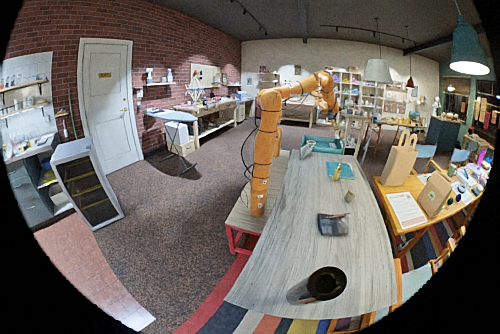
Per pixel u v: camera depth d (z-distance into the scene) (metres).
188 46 2.856
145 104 2.086
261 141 0.583
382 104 3.281
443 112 1.725
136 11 1.516
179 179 1.700
